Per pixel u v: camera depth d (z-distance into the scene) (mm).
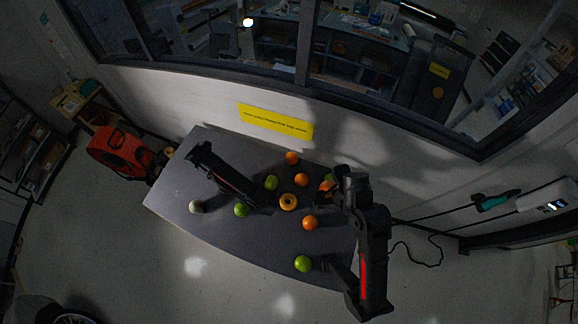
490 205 607
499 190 612
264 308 1120
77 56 780
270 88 673
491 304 1004
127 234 1254
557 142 258
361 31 1718
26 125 785
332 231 777
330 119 697
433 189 852
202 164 462
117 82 977
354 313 309
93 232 1175
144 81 864
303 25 423
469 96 2881
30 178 1030
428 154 647
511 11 1388
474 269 1253
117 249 1160
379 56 2004
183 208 772
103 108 1500
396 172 848
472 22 2438
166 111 1133
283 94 661
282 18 1802
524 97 3524
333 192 466
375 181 1006
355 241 757
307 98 656
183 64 686
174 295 1072
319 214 815
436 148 600
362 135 710
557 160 293
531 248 1278
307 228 728
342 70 2524
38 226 954
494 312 942
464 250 1356
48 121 1240
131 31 2138
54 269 805
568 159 250
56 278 765
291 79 643
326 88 629
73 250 1008
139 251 1201
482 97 685
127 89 1027
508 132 406
